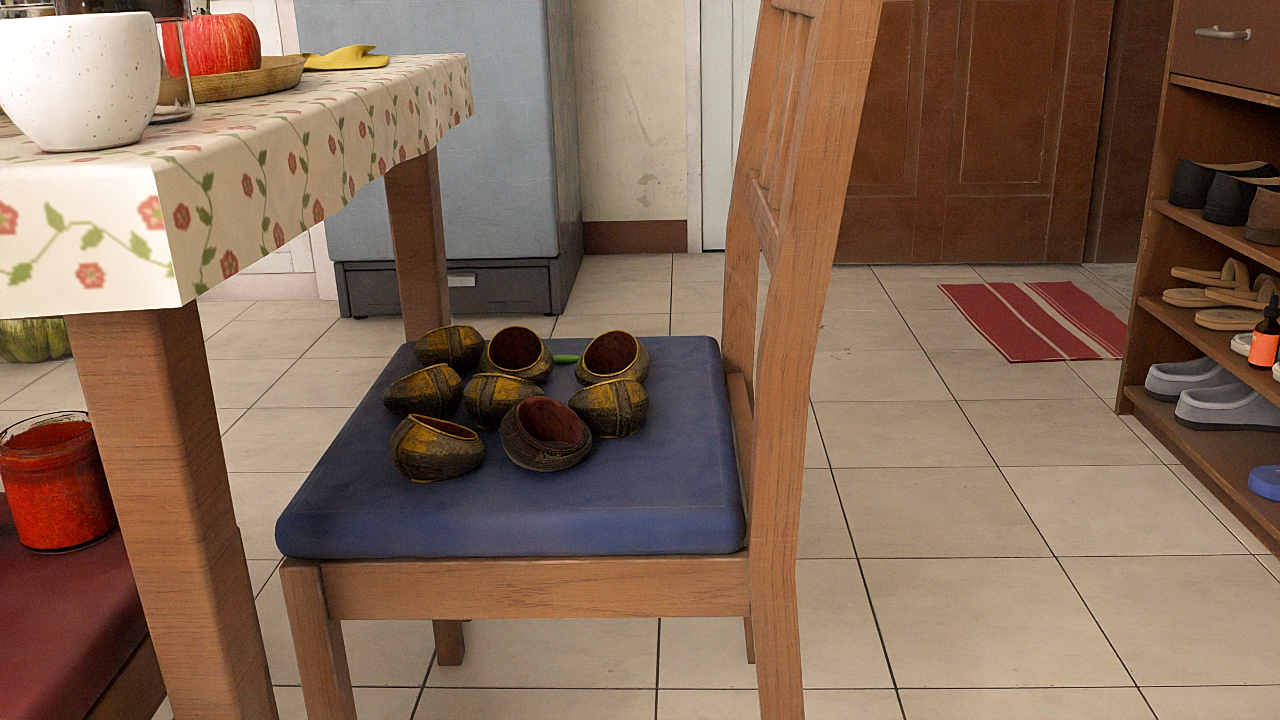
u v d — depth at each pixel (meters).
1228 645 1.290
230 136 0.576
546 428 0.886
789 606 0.786
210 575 0.622
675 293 2.816
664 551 0.776
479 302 2.616
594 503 0.787
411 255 1.199
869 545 1.551
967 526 1.594
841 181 0.665
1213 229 1.598
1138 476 1.730
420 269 1.205
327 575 0.793
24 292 0.508
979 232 2.920
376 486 0.824
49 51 0.497
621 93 3.052
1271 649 1.278
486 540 0.773
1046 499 1.666
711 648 1.325
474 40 2.350
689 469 0.836
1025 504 1.653
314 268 2.827
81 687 0.611
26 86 0.503
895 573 1.476
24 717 0.570
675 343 1.124
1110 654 1.283
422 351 1.048
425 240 1.191
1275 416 1.714
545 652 1.328
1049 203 2.873
